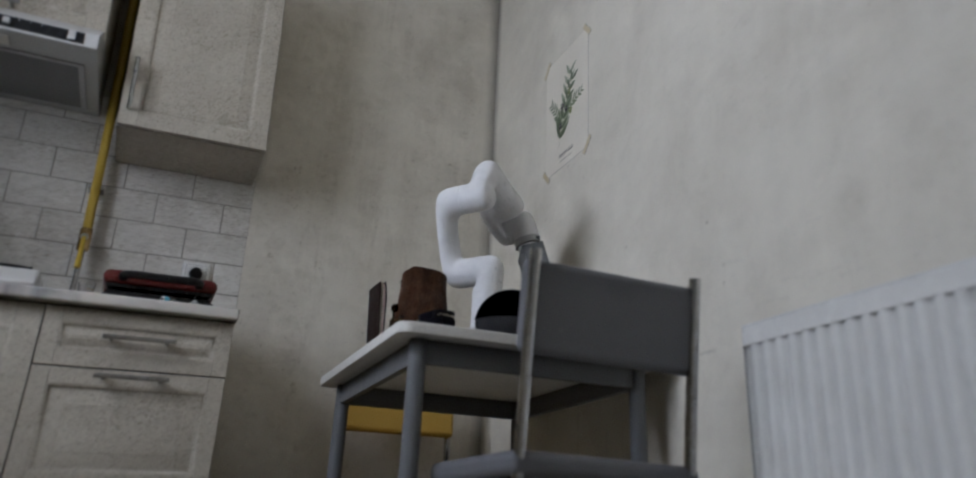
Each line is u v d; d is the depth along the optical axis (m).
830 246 1.624
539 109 3.065
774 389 1.556
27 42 2.499
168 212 2.900
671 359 1.643
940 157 1.438
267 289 2.943
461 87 3.488
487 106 3.508
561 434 2.494
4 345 2.174
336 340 2.979
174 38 2.757
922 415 1.270
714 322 1.907
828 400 1.432
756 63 1.929
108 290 2.409
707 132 2.056
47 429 2.154
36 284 2.319
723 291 1.896
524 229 2.495
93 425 2.186
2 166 2.760
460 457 3.020
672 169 2.171
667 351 1.643
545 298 1.554
